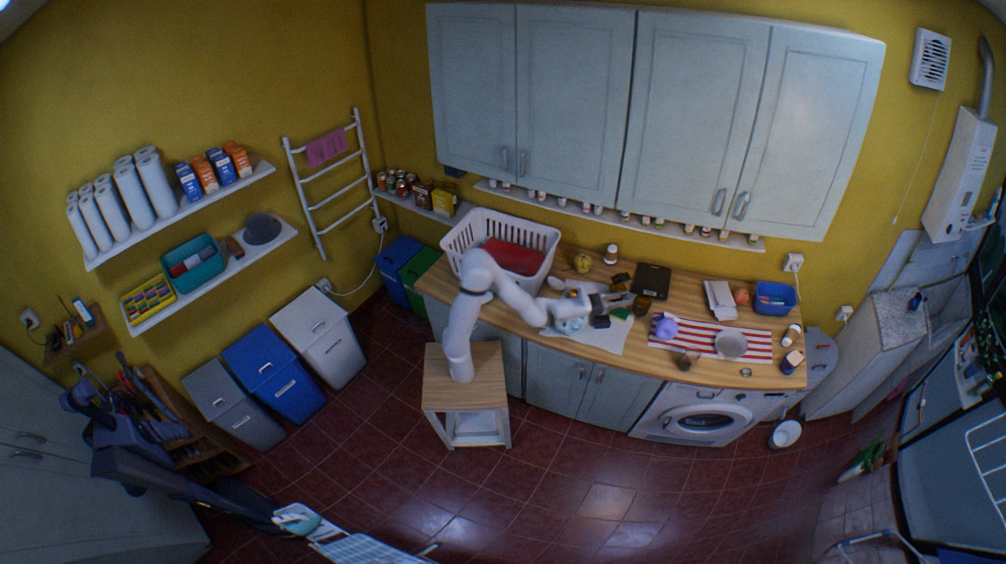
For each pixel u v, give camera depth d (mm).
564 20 1091
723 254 1369
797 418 941
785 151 880
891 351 576
